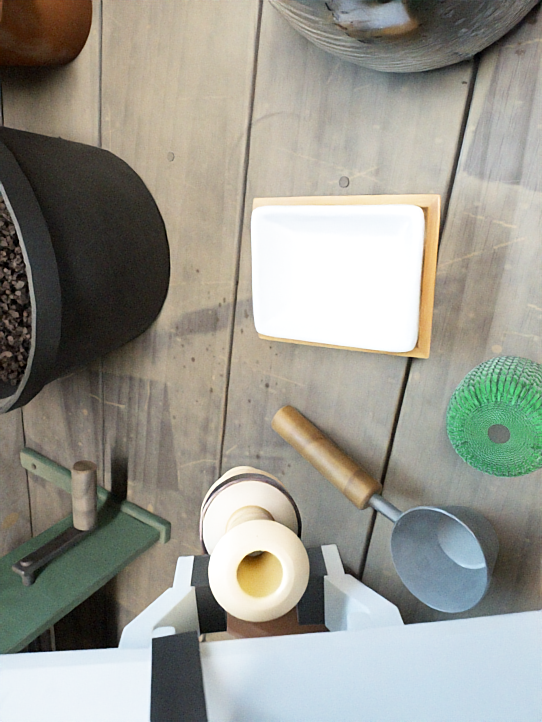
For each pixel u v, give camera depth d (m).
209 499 0.193
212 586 0.146
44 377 0.367
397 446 0.399
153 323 0.489
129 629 0.140
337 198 0.330
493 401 0.292
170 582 0.586
